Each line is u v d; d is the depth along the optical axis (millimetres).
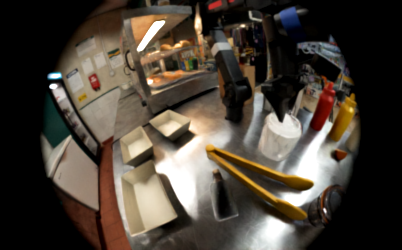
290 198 142
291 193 149
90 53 1063
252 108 421
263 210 145
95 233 446
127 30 254
